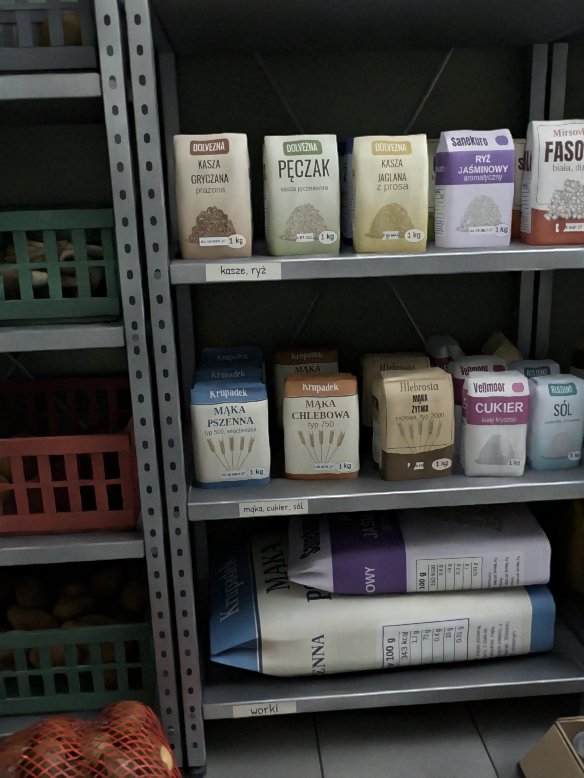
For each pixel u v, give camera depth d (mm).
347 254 1125
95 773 1081
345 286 1579
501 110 1504
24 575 1608
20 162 1471
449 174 1135
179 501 1178
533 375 1349
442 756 1354
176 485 1170
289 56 1451
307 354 1452
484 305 1610
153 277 1082
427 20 1179
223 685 1335
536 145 1126
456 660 1346
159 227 1063
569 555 1577
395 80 1475
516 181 1263
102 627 1278
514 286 1603
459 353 1468
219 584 1500
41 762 1057
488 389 1209
